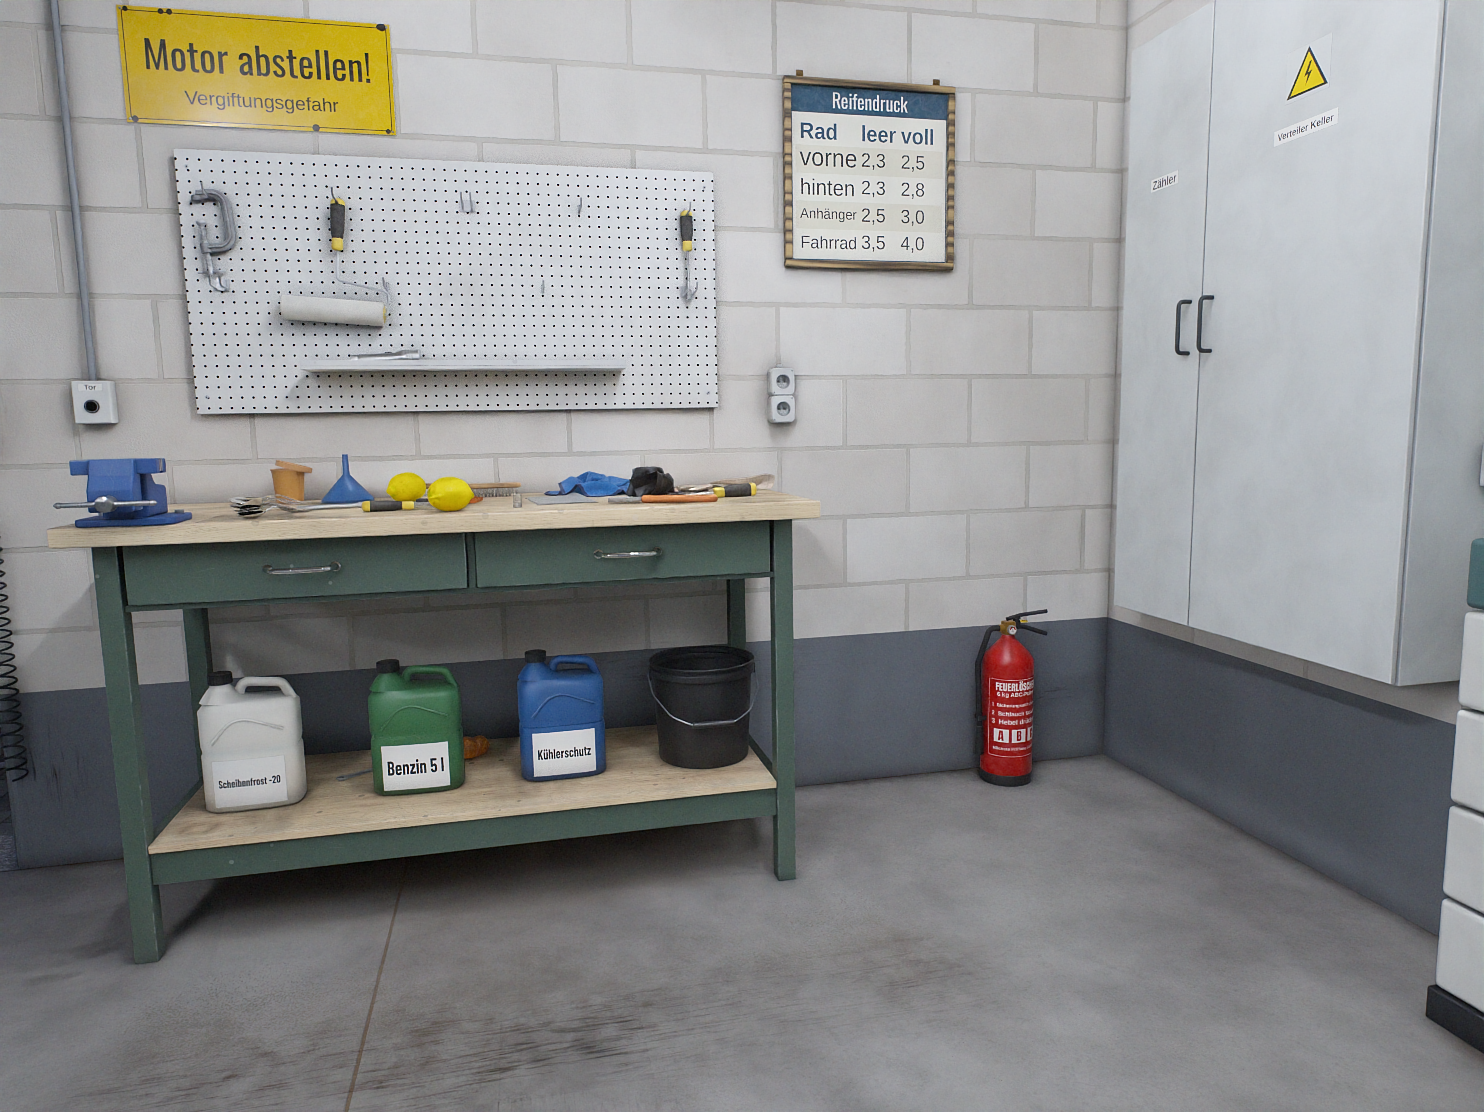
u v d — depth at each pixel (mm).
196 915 2143
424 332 2431
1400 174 1721
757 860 2366
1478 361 1743
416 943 2008
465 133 2419
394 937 2034
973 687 2942
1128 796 2728
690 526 2099
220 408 2345
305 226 2339
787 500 2132
